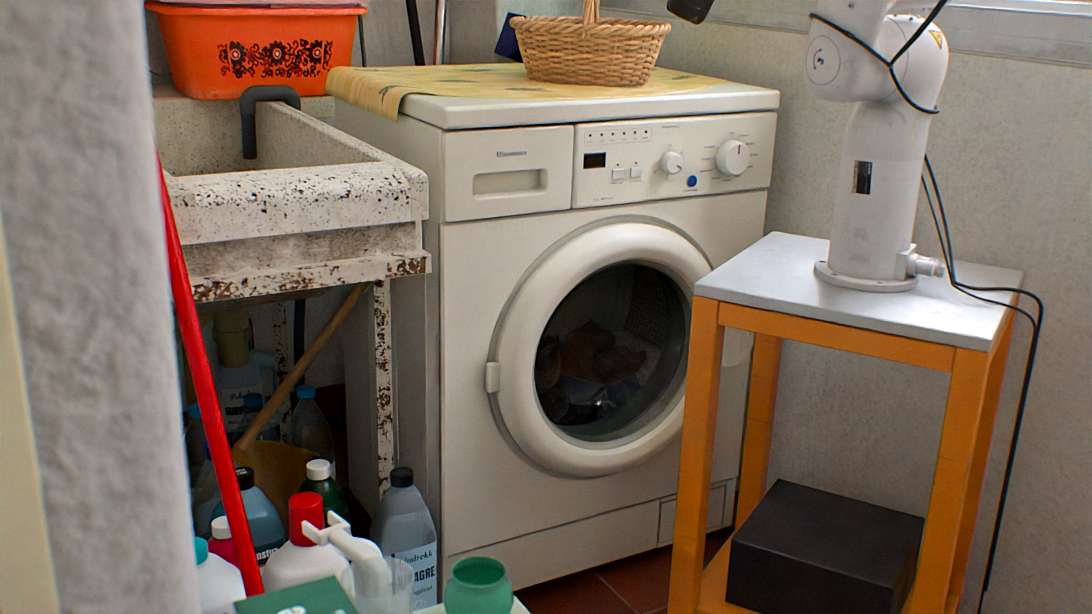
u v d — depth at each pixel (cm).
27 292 52.6
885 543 138.1
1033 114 135.5
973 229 146.1
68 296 53.7
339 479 215.6
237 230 122.7
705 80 177.6
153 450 58.5
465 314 152.4
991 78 140.2
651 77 179.4
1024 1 137.4
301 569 142.8
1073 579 140.0
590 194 156.1
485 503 164.9
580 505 175.1
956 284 124.2
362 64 224.5
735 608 140.3
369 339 180.6
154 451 58.6
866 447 170.2
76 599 58.8
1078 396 135.5
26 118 50.1
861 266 124.6
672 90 163.5
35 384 54.1
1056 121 132.8
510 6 212.5
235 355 190.1
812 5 168.2
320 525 143.8
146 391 57.3
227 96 185.8
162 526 60.1
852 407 171.7
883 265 124.1
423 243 152.6
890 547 137.2
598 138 153.7
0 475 50.1
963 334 110.8
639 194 160.6
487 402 159.1
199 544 134.8
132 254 54.7
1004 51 139.1
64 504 56.8
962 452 114.3
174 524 60.7
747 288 123.5
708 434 130.6
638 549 185.8
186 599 62.7
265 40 184.7
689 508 134.2
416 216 133.7
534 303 153.6
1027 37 136.0
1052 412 139.2
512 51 204.0
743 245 175.3
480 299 152.8
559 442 164.1
